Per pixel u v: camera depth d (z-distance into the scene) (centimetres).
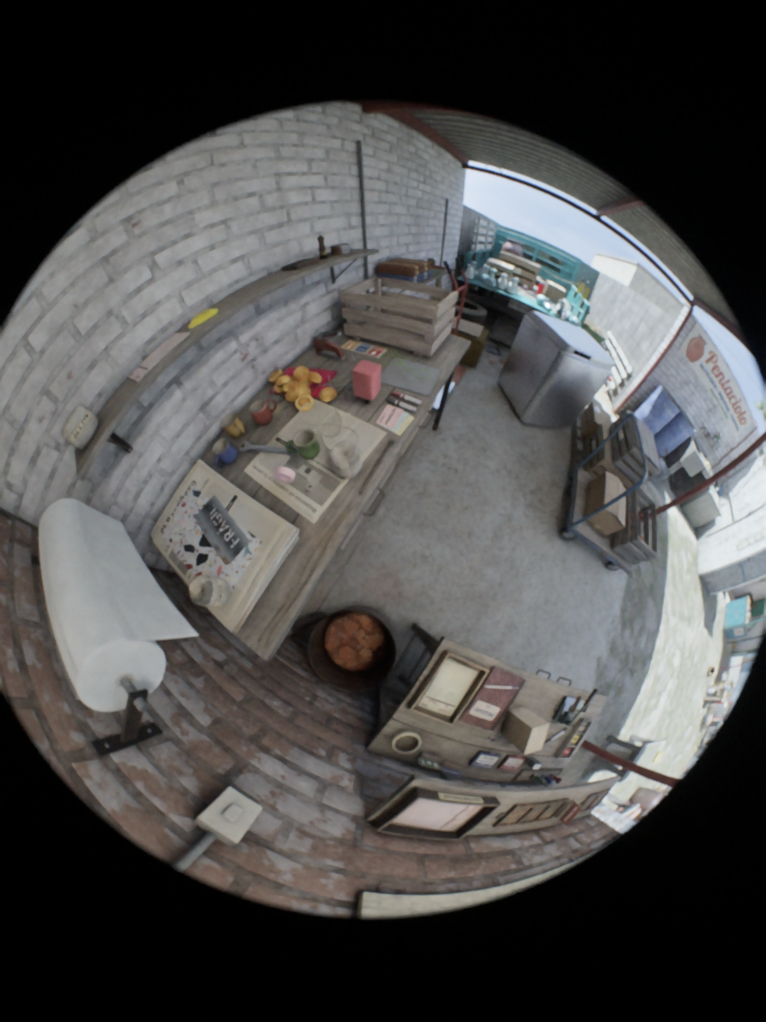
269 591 65.9
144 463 60.4
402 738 53.8
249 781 21.3
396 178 41.3
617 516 106.1
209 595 50.7
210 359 65.1
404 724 56.0
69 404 23.2
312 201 38.2
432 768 47.5
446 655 61.2
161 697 28.1
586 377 120.2
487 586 143.8
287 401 93.2
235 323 64.0
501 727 51.8
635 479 116.7
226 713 39.3
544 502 163.4
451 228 122.5
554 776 33.0
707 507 95.6
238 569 63.6
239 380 83.8
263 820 12.2
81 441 27.0
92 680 10.0
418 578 148.3
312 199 37.1
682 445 116.7
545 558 147.5
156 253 18.4
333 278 85.7
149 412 53.7
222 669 57.5
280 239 47.8
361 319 95.3
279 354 94.5
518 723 45.0
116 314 22.6
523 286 192.6
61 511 20.8
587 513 126.8
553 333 112.1
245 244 39.9
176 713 27.3
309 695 74.6
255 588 61.6
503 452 180.6
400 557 153.6
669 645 89.1
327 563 68.9
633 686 87.6
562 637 124.4
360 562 153.3
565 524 155.8
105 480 46.2
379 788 33.8
